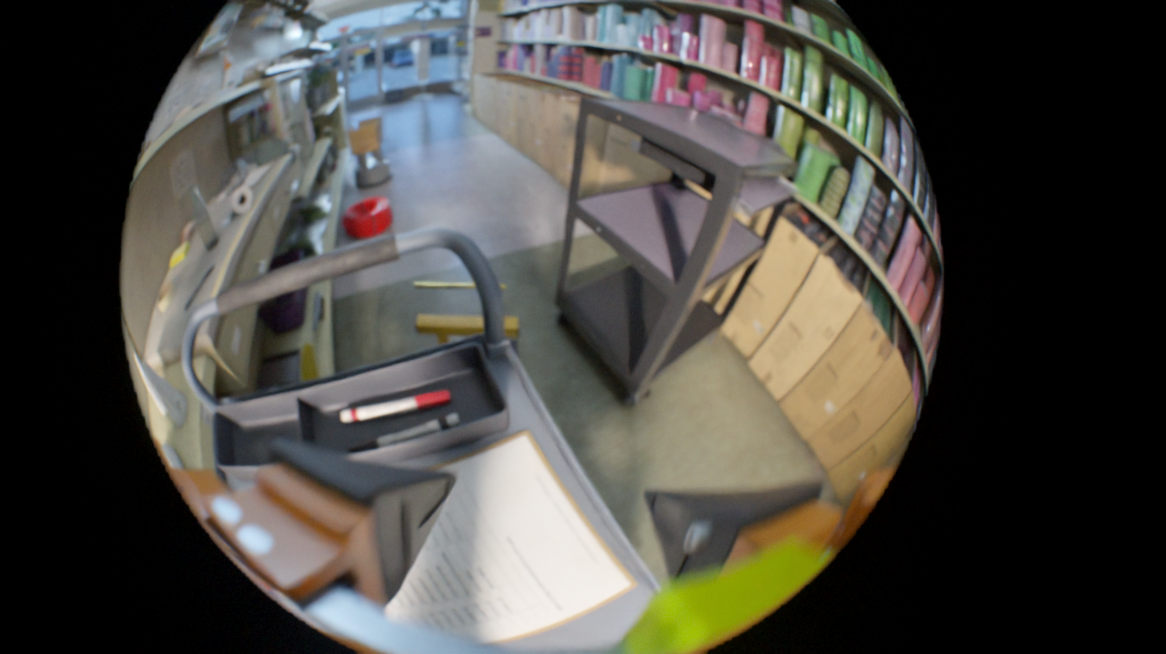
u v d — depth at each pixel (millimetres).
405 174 2872
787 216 1203
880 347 582
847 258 990
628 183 1992
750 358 1429
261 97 1192
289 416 287
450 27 5807
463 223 2226
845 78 693
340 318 1513
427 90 6735
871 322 644
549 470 290
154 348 225
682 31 1495
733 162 550
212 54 355
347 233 2059
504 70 3888
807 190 1110
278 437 261
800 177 1125
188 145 469
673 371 1391
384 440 283
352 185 2721
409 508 50
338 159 2909
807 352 1021
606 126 1991
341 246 1982
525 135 3166
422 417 325
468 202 2456
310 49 1699
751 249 1013
